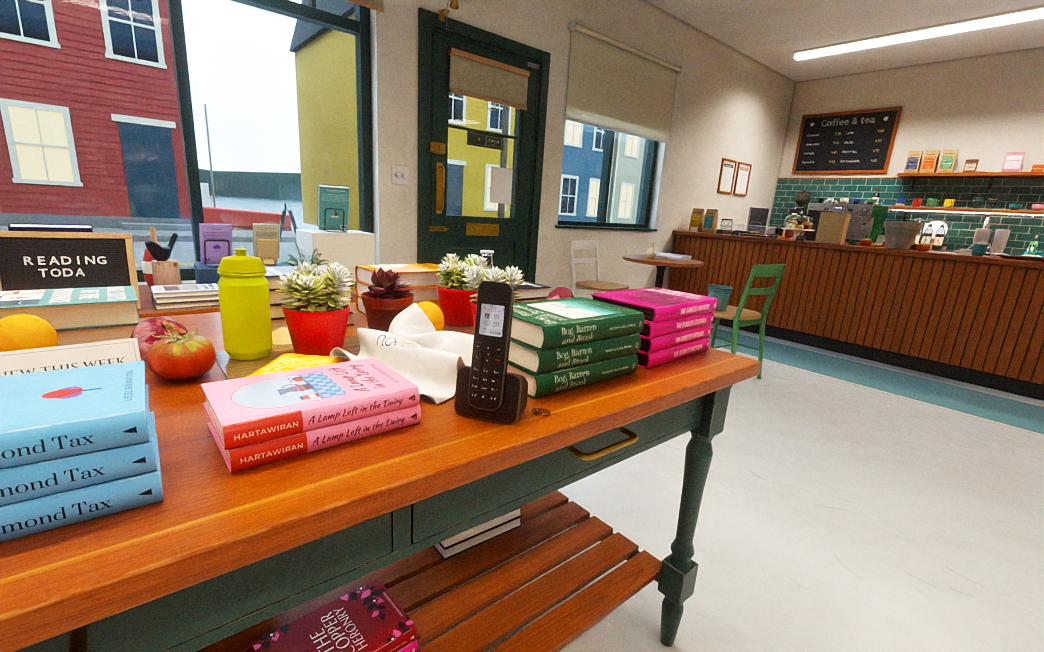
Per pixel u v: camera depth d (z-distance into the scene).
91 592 0.347
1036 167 4.602
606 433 0.822
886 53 5.021
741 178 5.896
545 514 1.377
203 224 2.230
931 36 4.343
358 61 2.925
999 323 3.393
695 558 1.533
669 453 2.206
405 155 3.127
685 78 4.776
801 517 1.787
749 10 4.223
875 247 3.916
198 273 2.204
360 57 2.898
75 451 0.395
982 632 1.319
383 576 1.112
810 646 1.239
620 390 0.802
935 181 5.282
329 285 0.816
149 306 1.994
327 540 0.527
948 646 1.267
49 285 1.780
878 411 2.893
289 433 0.523
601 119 4.149
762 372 3.503
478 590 1.090
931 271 3.655
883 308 3.900
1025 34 4.337
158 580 0.374
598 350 0.801
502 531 1.285
